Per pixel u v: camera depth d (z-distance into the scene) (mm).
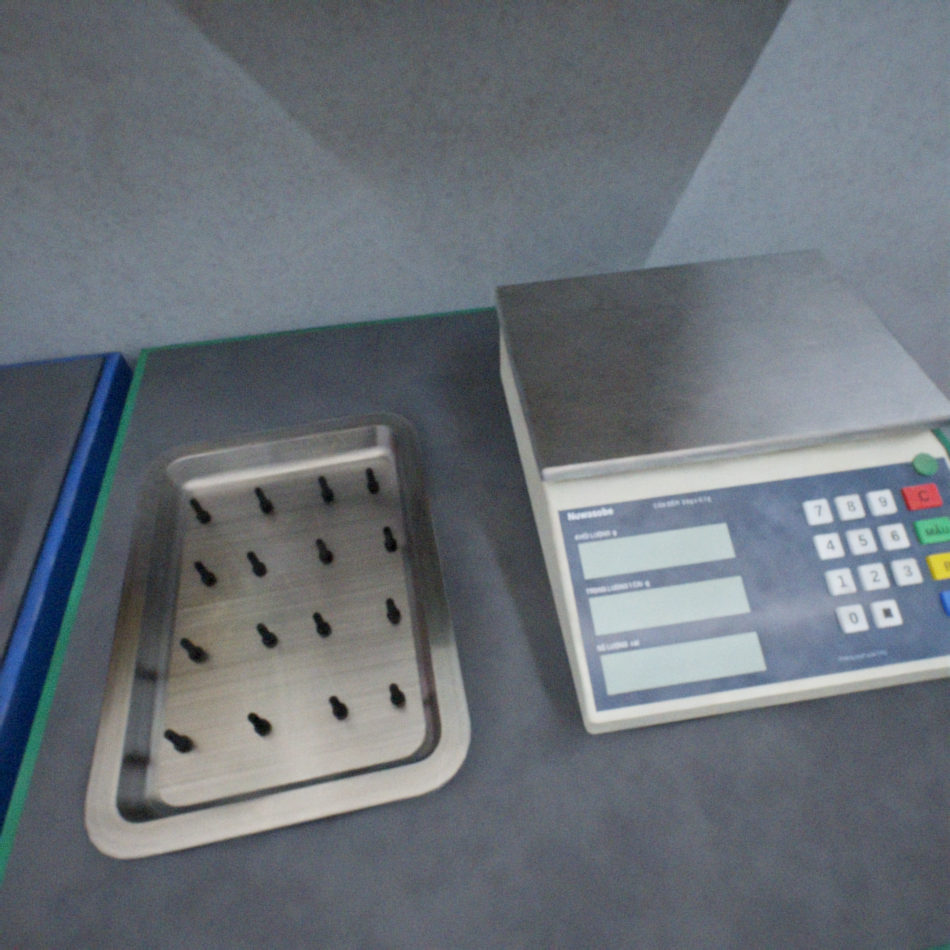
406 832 366
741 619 385
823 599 389
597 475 419
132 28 456
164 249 588
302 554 480
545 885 348
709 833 360
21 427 580
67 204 545
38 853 366
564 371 449
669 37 511
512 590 460
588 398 431
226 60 480
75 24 450
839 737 389
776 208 647
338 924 340
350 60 491
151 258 593
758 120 574
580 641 380
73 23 449
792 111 572
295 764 387
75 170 524
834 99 569
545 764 386
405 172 565
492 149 560
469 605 453
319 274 631
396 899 346
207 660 431
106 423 602
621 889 345
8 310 614
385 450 537
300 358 625
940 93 578
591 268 672
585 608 385
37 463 552
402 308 677
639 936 332
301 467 533
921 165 633
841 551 396
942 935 328
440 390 590
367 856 359
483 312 660
